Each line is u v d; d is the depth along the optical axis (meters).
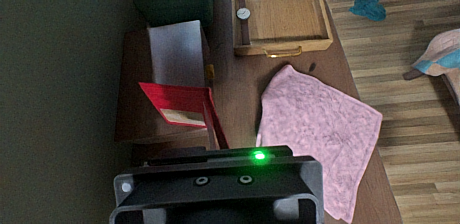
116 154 0.318
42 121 0.205
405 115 1.110
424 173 0.997
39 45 0.209
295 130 0.270
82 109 0.258
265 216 0.066
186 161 0.097
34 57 0.203
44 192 0.200
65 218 0.220
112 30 0.339
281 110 0.269
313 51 0.358
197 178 0.078
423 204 0.950
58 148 0.220
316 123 0.283
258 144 0.274
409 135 1.069
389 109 1.130
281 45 0.335
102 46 0.309
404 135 1.071
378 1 1.322
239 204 0.065
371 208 0.262
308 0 0.395
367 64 1.246
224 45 0.381
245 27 0.382
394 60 1.239
